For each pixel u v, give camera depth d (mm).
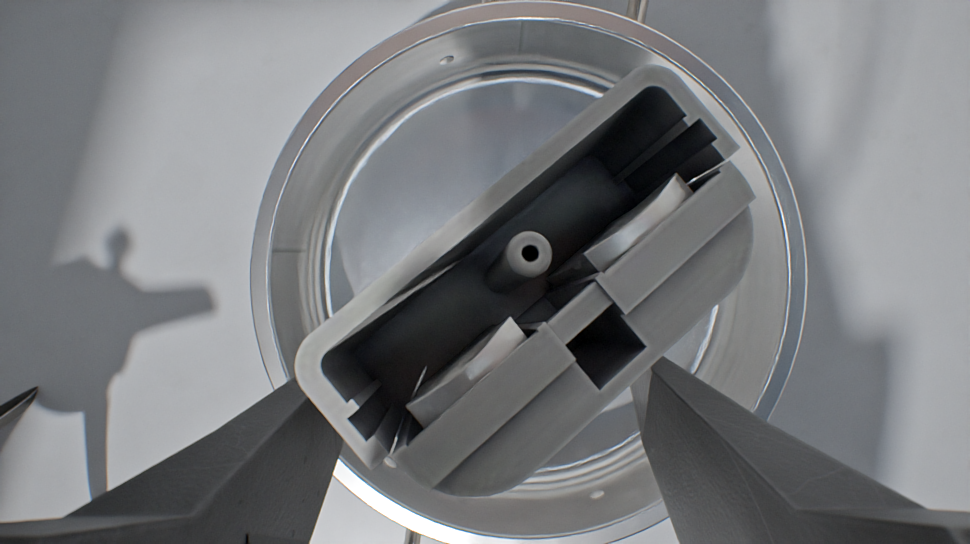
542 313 118
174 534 67
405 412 112
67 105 304
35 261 308
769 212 246
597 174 120
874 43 293
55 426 311
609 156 116
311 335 77
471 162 297
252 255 244
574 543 245
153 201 305
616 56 257
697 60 237
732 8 294
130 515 70
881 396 300
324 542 309
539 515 265
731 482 83
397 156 298
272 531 90
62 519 66
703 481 92
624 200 120
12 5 303
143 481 77
